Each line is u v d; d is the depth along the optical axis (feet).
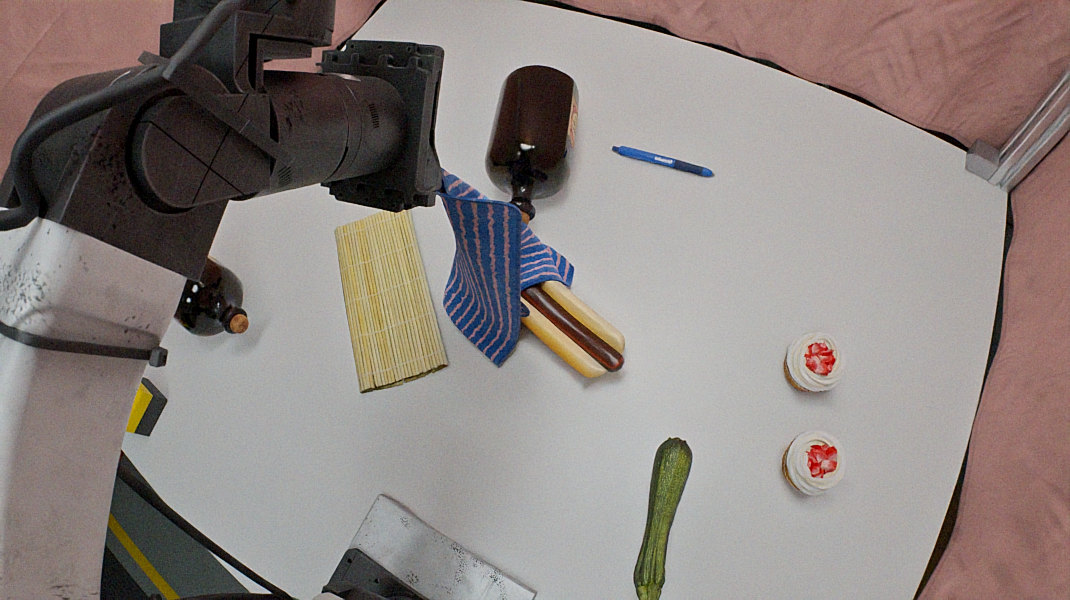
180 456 2.057
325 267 2.265
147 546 4.804
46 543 0.363
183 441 2.082
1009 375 1.410
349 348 2.095
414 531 1.740
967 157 1.878
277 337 2.181
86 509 0.416
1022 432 1.203
